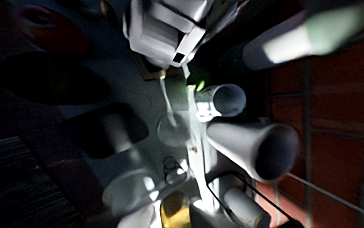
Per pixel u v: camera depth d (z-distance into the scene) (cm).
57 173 84.4
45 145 80.2
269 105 28.1
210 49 27.0
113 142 16.3
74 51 15.2
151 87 22.6
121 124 16.5
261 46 15.7
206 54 26.7
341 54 16.2
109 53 19.4
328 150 20.6
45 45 13.1
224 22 16.5
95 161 20.2
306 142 23.5
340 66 16.6
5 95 70.7
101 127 15.5
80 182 90.7
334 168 20.6
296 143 20.4
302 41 12.4
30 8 11.7
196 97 23.1
